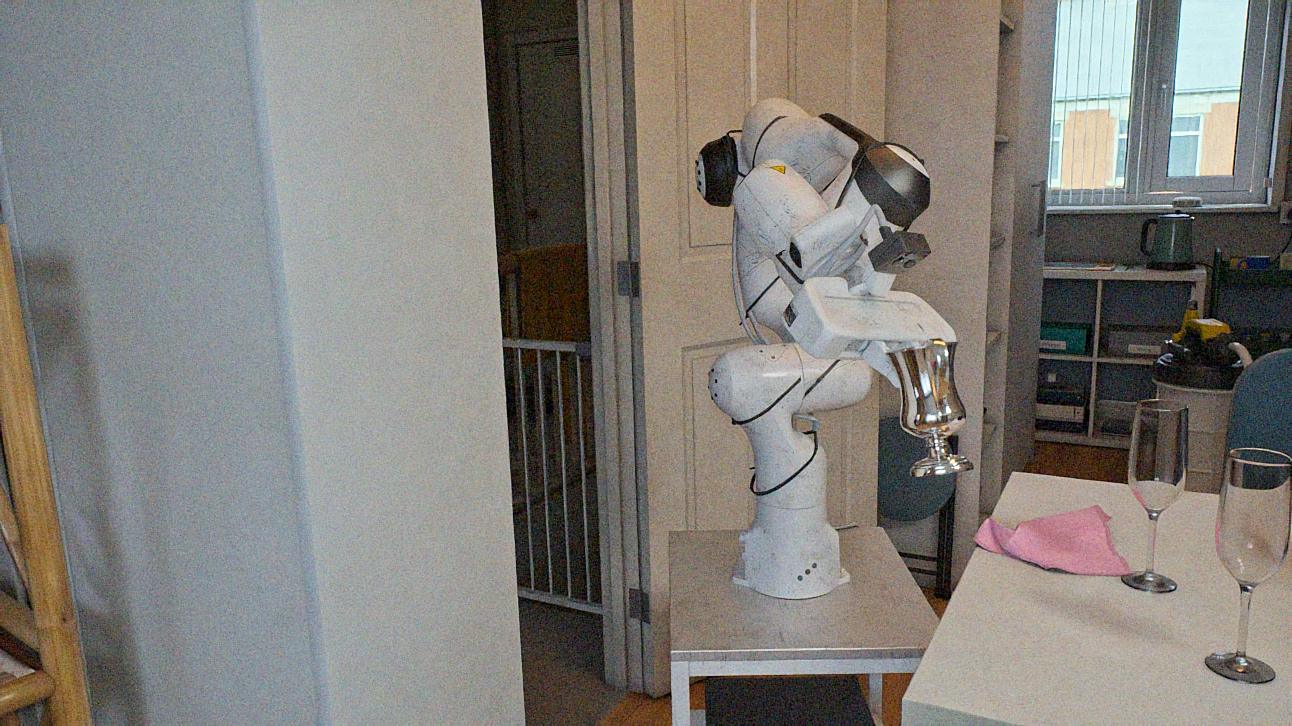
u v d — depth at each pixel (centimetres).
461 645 100.1
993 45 246.2
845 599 146.2
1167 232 393.8
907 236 91.8
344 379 83.1
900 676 233.3
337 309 81.8
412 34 87.7
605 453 221.0
